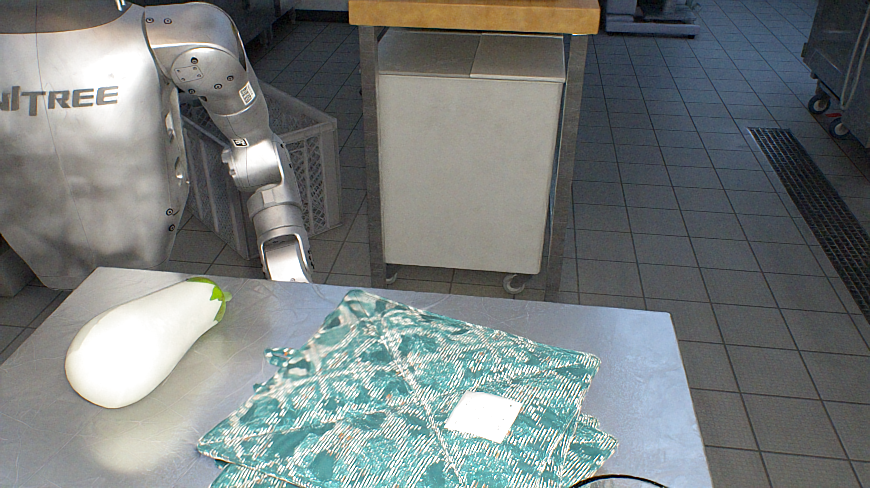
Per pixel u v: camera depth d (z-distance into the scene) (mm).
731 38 4736
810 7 5474
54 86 676
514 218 2070
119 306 587
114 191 738
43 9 675
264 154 873
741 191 2854
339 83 3947
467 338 563
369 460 462
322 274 2340
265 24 4319
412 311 603
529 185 2007
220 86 748
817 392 1876
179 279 749
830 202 2783
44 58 670
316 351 557
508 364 539
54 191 725
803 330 2098
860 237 2560
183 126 2443
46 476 529
